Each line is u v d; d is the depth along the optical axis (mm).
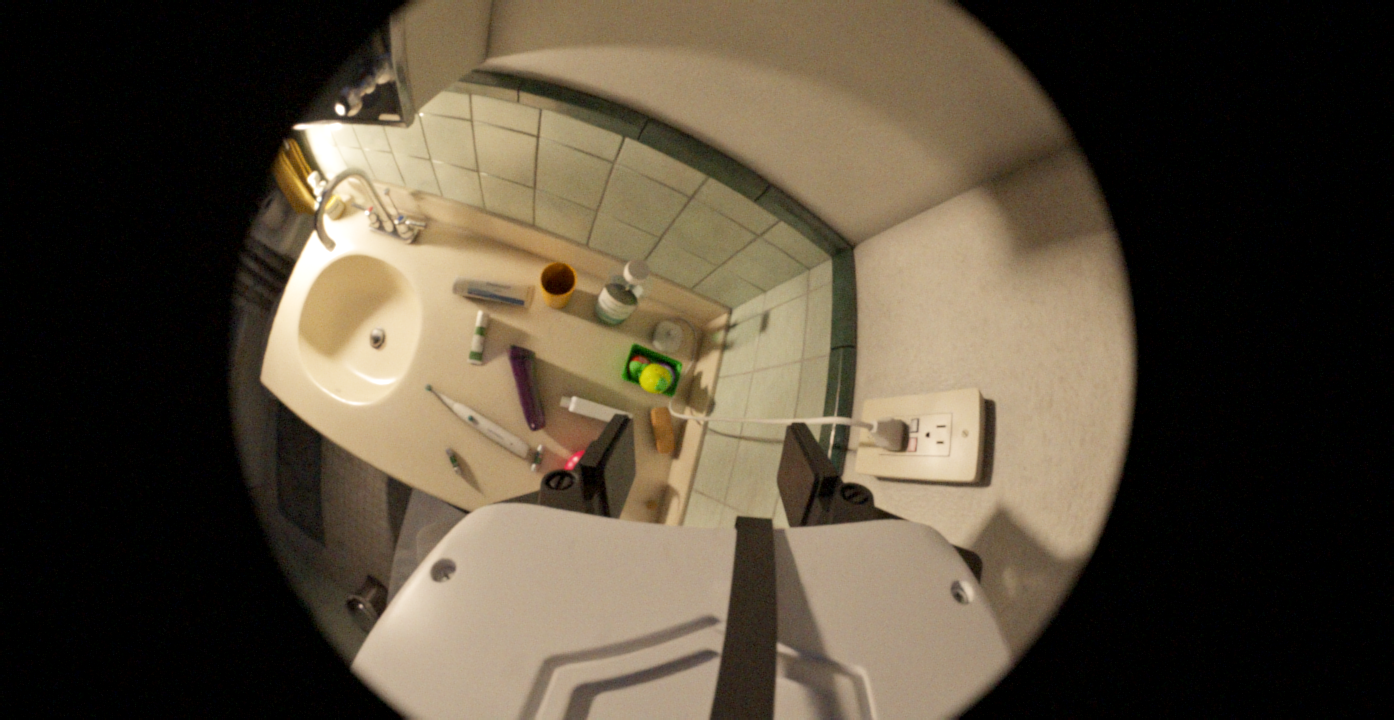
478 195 396
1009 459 122
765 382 445
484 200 412
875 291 309
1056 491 71
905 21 66
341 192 315
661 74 196
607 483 85
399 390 398
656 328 630
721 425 515
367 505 760
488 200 409
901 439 194
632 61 183
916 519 180
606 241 490
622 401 590
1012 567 78
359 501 739
